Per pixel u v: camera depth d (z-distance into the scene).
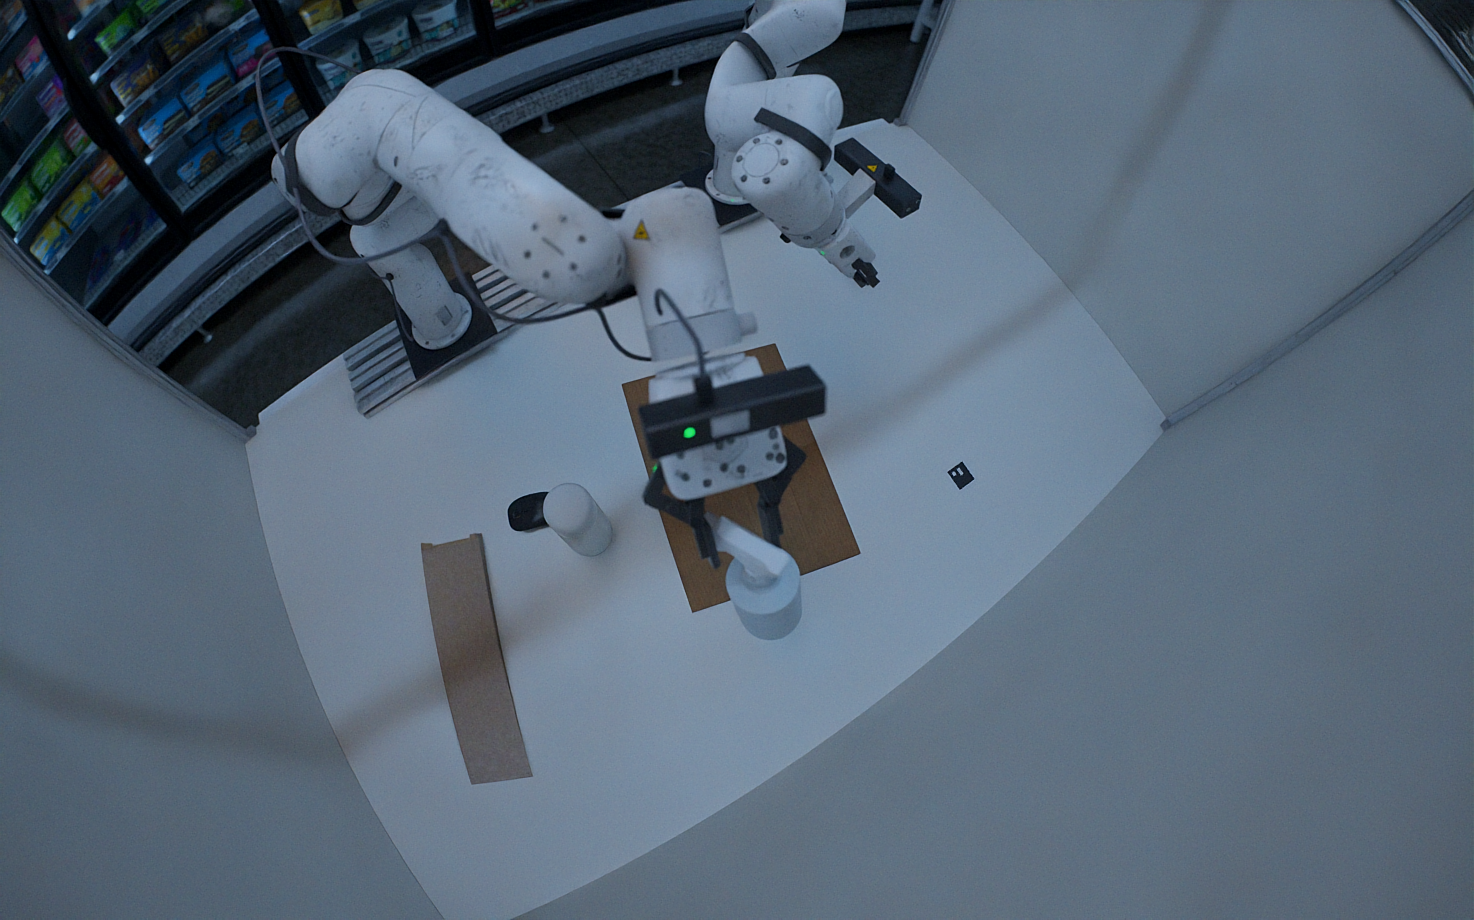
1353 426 0.349
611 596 0.855
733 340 0.426
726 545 0.486
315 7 1.124
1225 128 0.640
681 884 0.536
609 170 2.098
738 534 0.485
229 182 1.331
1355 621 0.192
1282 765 0.168
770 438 0.452
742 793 0.774
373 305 1.775
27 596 0.186
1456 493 0.154
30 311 0.241
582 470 0.918
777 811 0.625
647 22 2.031
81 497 0.326
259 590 0.700
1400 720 0.113
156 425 0.545
